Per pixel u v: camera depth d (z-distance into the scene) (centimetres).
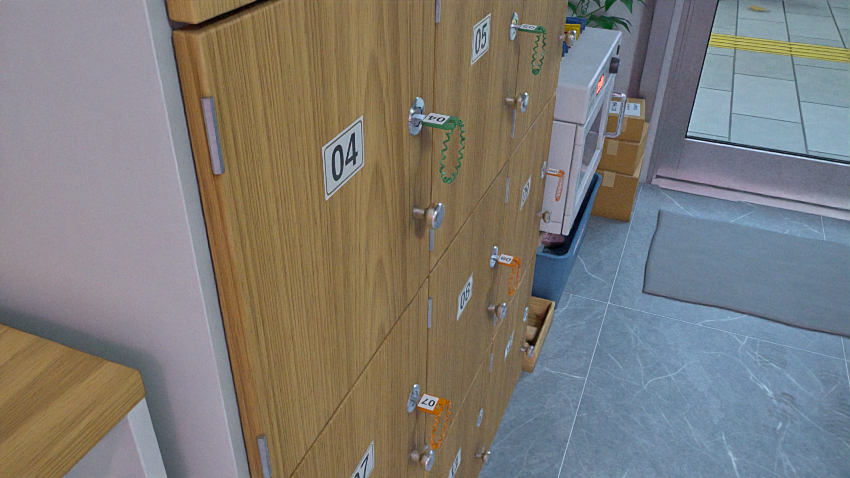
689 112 243.9
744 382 168.6
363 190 52.7
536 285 186.0
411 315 71.0
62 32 33.2
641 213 237.2
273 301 43.3
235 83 34.9
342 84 45.7
